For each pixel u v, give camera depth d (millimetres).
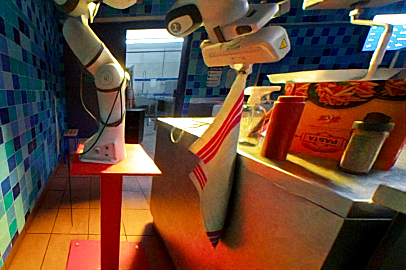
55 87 2343
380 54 686
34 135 1521
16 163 1170
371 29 2262
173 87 5948
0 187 971
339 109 444
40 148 1684
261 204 454
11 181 1099
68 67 2582
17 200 1181
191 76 2589
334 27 2340
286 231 395
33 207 1484
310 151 498
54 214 1519
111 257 859
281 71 2519
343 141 444
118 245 835
